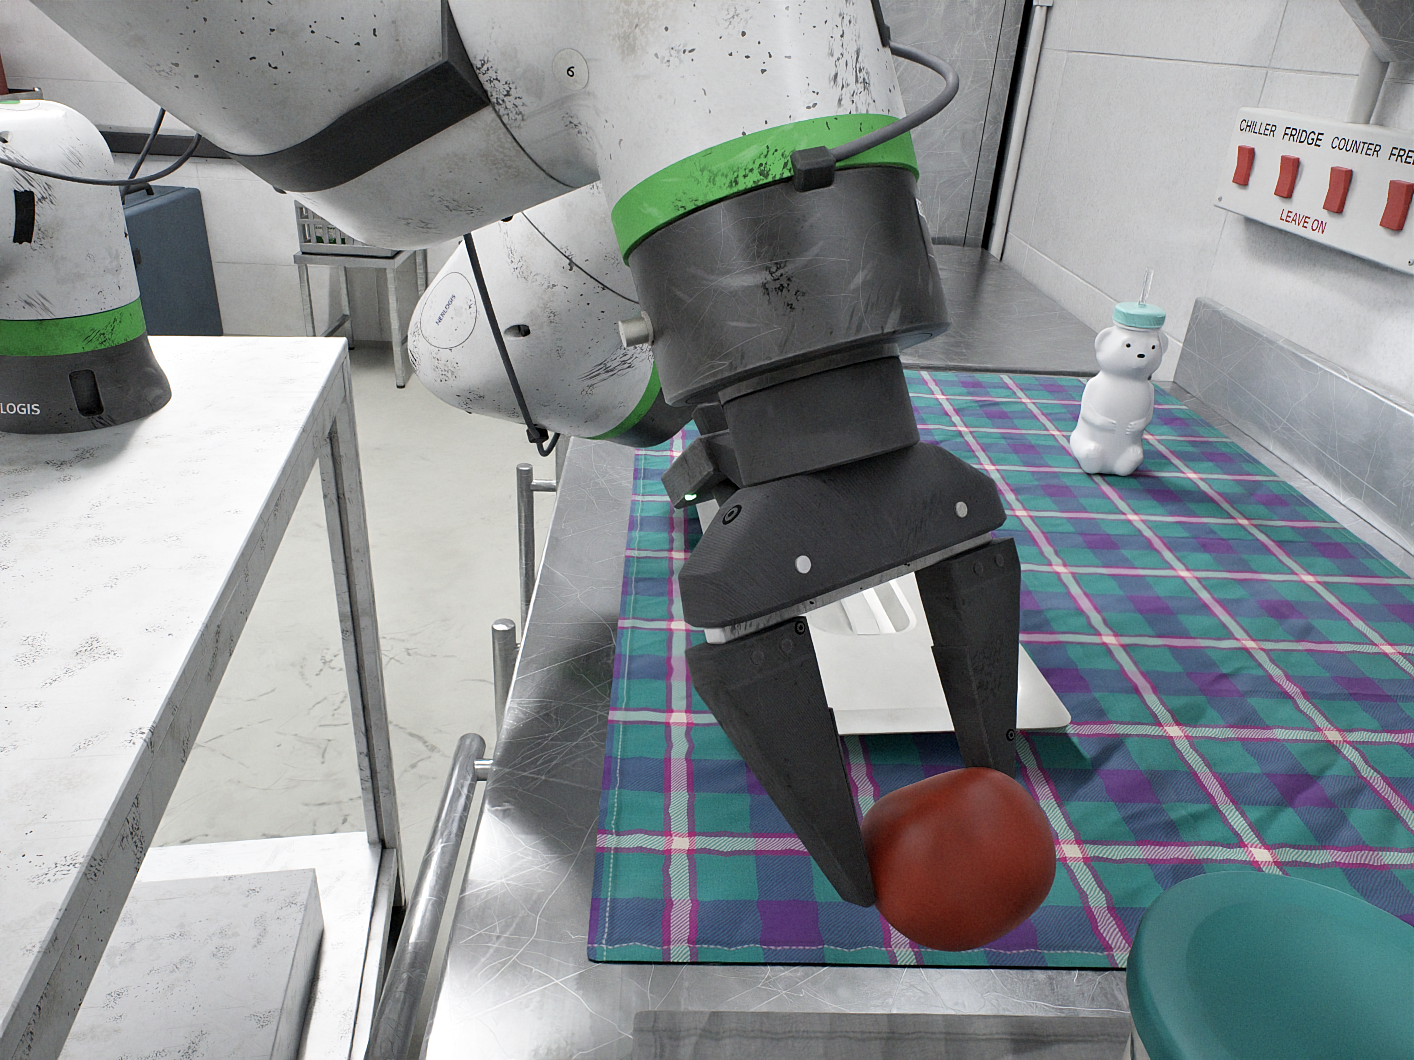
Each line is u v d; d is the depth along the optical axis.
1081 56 1.528
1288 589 0.734
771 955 0.419
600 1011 0.392
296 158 0.332
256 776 1.740
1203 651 0.652
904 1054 0.382
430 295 0.564
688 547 0.738
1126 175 1.363
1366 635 0.682
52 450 0.815
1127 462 0.891
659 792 0.504
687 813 0.492
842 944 0.426
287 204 3.666
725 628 0.310
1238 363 1.048
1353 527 0.840
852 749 0.542
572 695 0.572
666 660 0.607
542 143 0.338
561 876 0.452
